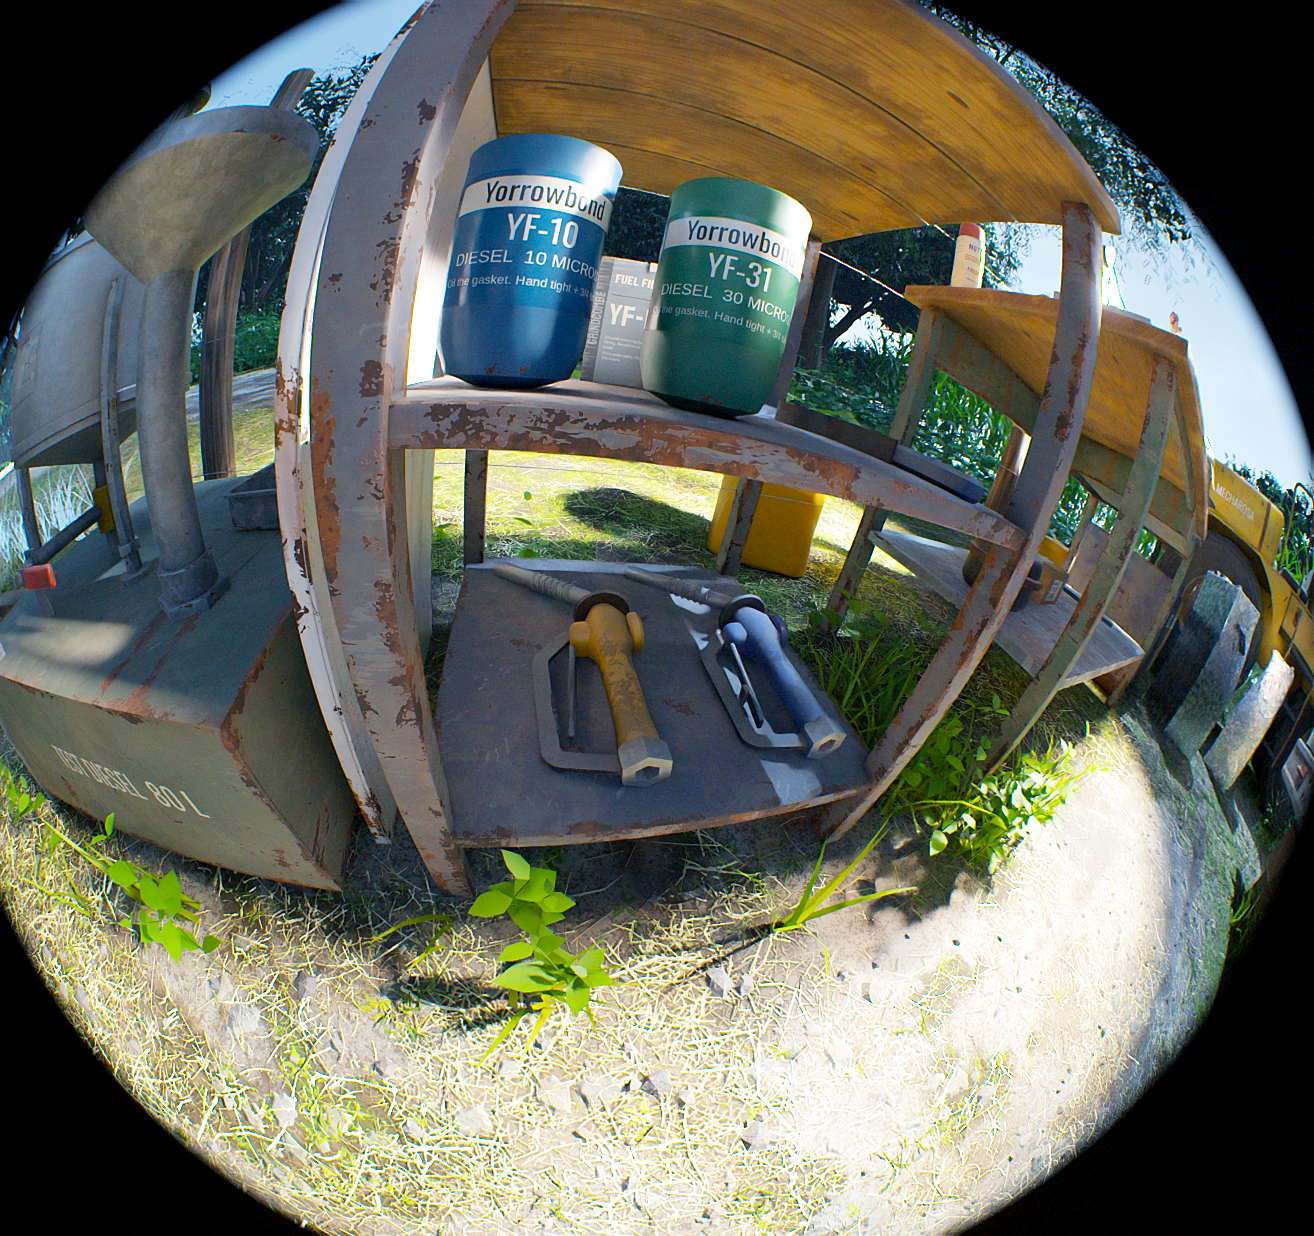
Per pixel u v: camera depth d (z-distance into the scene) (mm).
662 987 328
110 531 239
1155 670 1664
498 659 506
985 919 380
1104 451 679
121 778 161
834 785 421
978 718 798
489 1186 102
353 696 310
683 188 166
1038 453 232
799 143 222
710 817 371
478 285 164
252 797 202
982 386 680
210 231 85
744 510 755
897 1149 119
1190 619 848
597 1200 107
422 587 609
